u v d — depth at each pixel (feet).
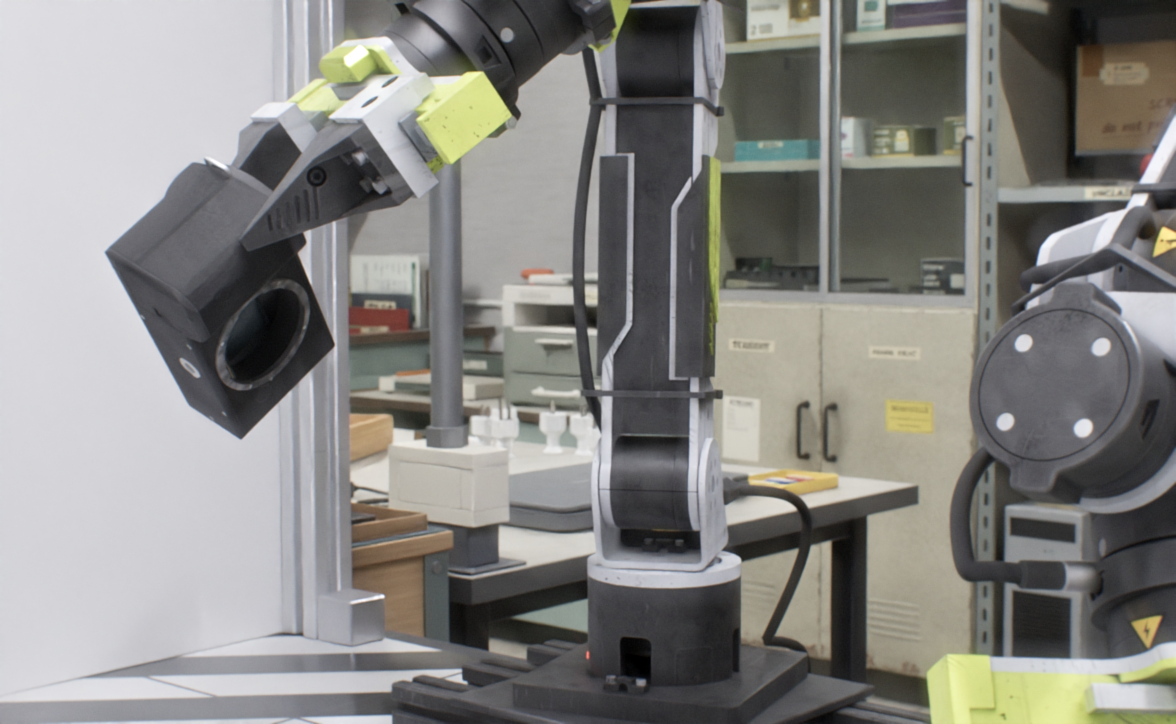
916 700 13.071
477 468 5.601
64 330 4.143
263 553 4.613
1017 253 12.841
